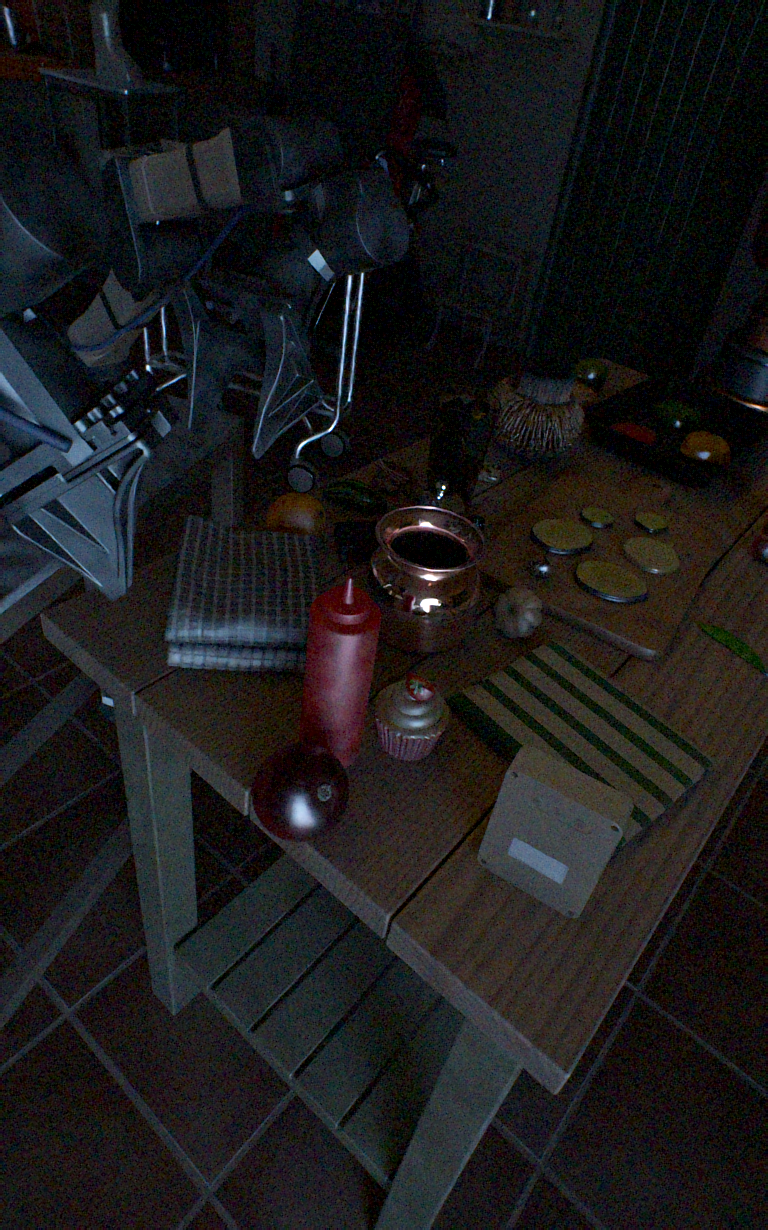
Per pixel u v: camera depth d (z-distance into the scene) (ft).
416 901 1.874
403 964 3.840
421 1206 2.945
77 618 2.494
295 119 2.001
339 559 2.945
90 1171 3.651
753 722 2.540
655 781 2.216
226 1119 3.871
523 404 3.596
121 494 1.358
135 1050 4.057
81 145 12.655
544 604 2.820
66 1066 3.959
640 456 3.871
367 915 1.897
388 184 1.939
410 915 1.844
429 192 7.473
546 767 1.748
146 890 3.548
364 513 3.230
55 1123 3.772
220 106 14.867
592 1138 4.026
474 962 1.775
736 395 8.367
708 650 2.810
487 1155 3.902
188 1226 3.548
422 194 12.028
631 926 1.900
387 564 2.495
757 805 5.965
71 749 5.505
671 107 10.227
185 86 13.193
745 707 2.593
